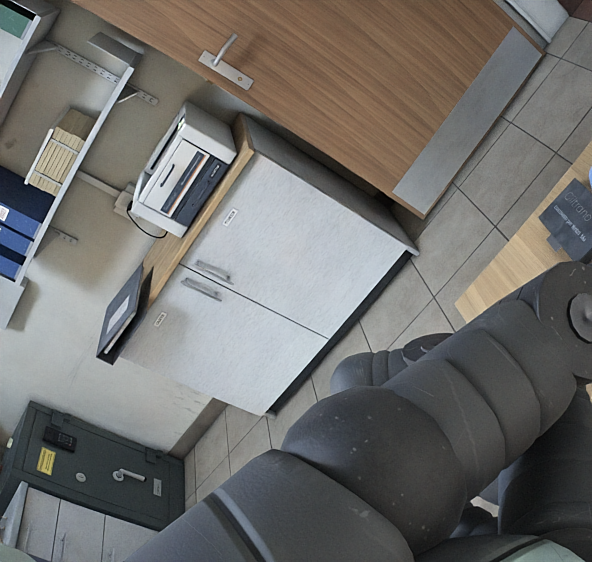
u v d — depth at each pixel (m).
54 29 1.945
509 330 0.066
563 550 0.051
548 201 0.700
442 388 0.061
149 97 2.137
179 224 2.000
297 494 0.052
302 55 1.873
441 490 0.055
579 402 0.081
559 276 0.070
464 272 1.919
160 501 2.836
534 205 1.753
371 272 2.186
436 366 0.064
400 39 1.895
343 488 0.053
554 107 1.848
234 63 1.849
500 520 0.069
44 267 2.474
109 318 2.207
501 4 1.921
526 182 1.830
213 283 2.120
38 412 2.785
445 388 0.061
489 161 2.057
